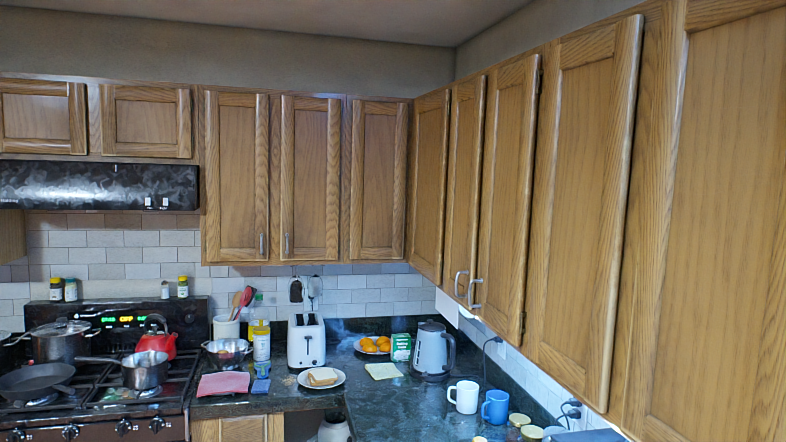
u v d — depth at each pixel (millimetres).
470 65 2356
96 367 2154
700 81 704
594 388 923
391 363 2226
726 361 662
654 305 778
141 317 2257
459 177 1622
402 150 2212
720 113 672
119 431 1709
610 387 911
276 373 2121
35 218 2182
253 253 2114
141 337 2139
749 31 632
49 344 1969
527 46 1824
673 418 750
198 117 2015
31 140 1863
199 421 1869
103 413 1738
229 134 2035
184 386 2002
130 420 1750
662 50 764
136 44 2192
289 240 2143
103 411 1751
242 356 2144
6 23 2067
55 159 1908
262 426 1909
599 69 924
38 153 1876
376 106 2158
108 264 2278
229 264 2116
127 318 2243
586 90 962
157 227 2307
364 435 1667
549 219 1081
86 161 1935
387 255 2259
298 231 2155
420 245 2053
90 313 2204
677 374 743
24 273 2200
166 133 1978
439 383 2079
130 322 2249
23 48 2093
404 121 2197
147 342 2106
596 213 931
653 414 789
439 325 2145
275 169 2111
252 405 1874
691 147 719
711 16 678
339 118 2127
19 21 2077
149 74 2220
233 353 2097
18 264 2190
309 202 2150
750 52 630
